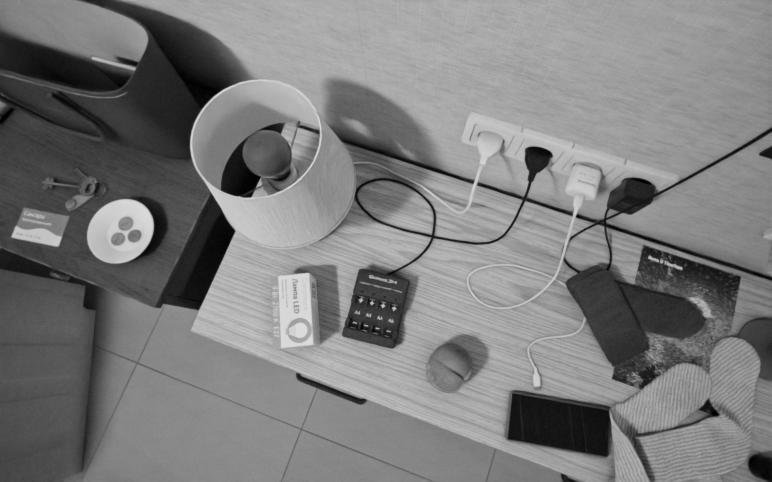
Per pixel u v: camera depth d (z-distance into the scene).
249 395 1.496
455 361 0.682
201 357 1.530
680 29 0.389
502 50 0.492
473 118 0.629
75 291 1.481
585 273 0.760
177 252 0.752
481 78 0.552
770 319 0.754
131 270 0.745
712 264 0.780
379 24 0.522
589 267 0.783
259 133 0.553
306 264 0.793
